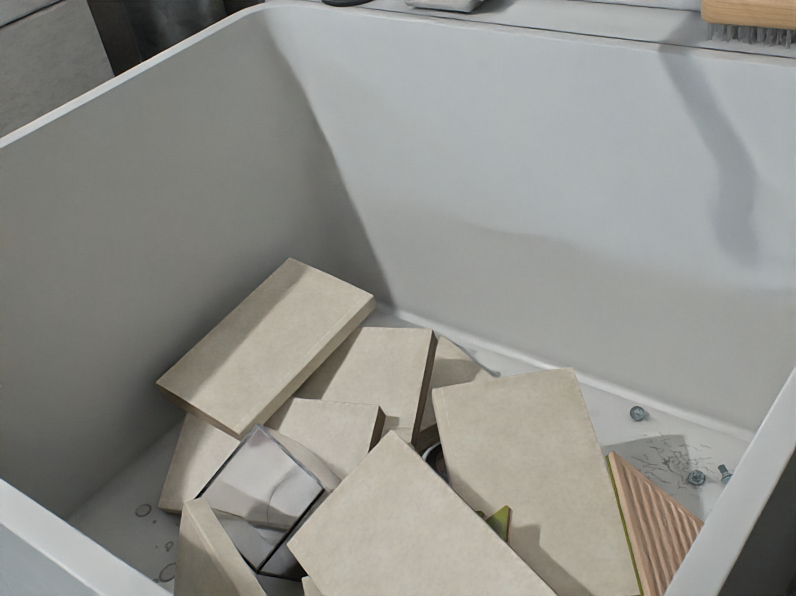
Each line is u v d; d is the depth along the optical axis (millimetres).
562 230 748
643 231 699
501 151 744
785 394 357
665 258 700
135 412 805
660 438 751
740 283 671
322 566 592
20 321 698
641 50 624
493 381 673
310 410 754
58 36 816
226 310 863
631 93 645
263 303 831
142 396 807
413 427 742
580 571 575
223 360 789
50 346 724
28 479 735
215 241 833
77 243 722
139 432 814
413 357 776
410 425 743
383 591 557
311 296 825
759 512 317
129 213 753
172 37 936
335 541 596
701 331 715
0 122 795
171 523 759
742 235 650
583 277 760
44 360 722
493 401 661
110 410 783
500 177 759
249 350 792
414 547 562
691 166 646
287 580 696
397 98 784
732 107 605
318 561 595
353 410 742
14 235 679
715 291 688
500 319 848
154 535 751
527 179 742
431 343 783
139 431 813
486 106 729
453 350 849
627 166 678
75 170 706
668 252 695
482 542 541
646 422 767
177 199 789
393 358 781
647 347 757
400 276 905
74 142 700
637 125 655
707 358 725
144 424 816
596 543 586
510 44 685
